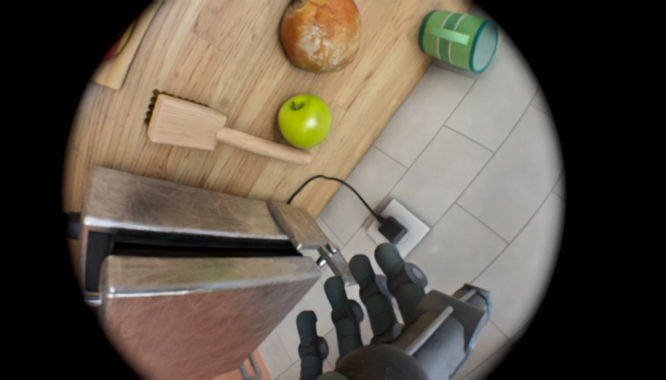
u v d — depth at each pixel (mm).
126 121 208
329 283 153
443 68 390
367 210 442
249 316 254
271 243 300
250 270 224
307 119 260
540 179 269
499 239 293
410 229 371
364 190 455
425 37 336
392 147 432
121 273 139
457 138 357
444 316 64
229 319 232
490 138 323
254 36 227
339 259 337
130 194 198
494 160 315
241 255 246
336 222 484
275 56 254
